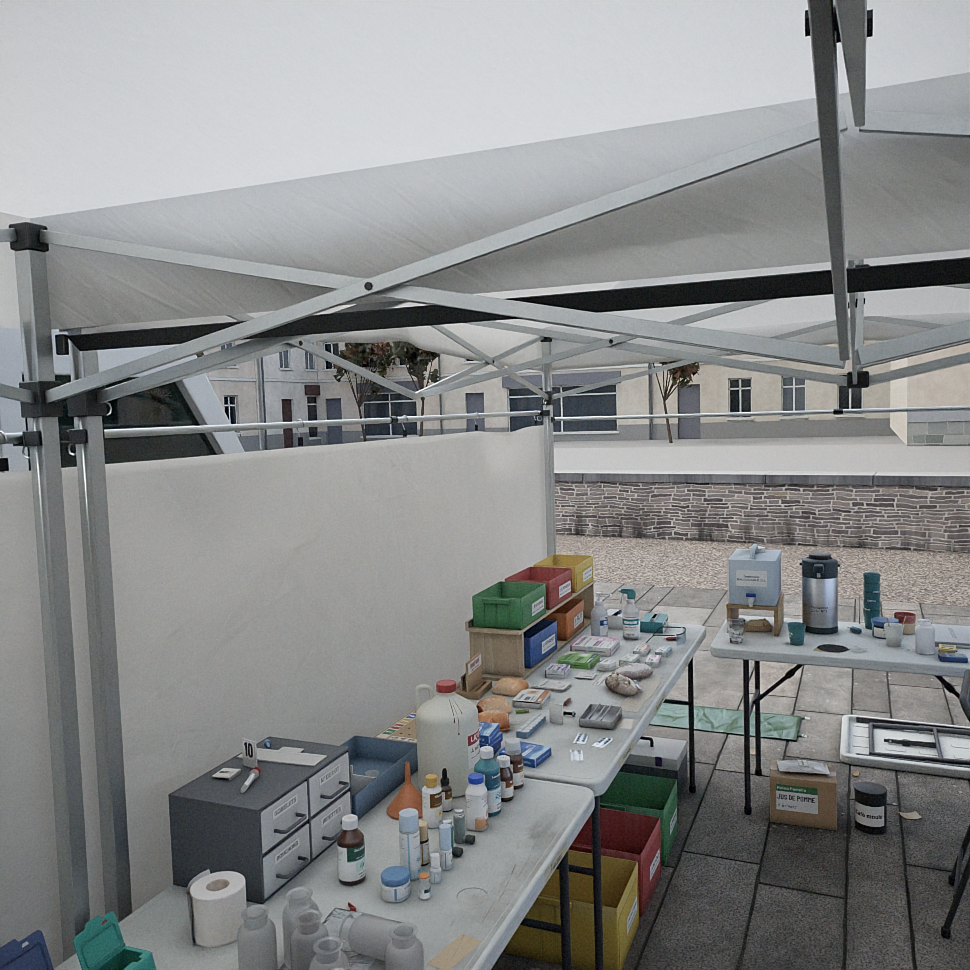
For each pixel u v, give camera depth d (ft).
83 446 6.028
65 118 4.798
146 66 4.335
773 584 12.583
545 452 14.975
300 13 3.882
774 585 12.584
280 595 8.314
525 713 9.791
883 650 11.817
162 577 6.910
